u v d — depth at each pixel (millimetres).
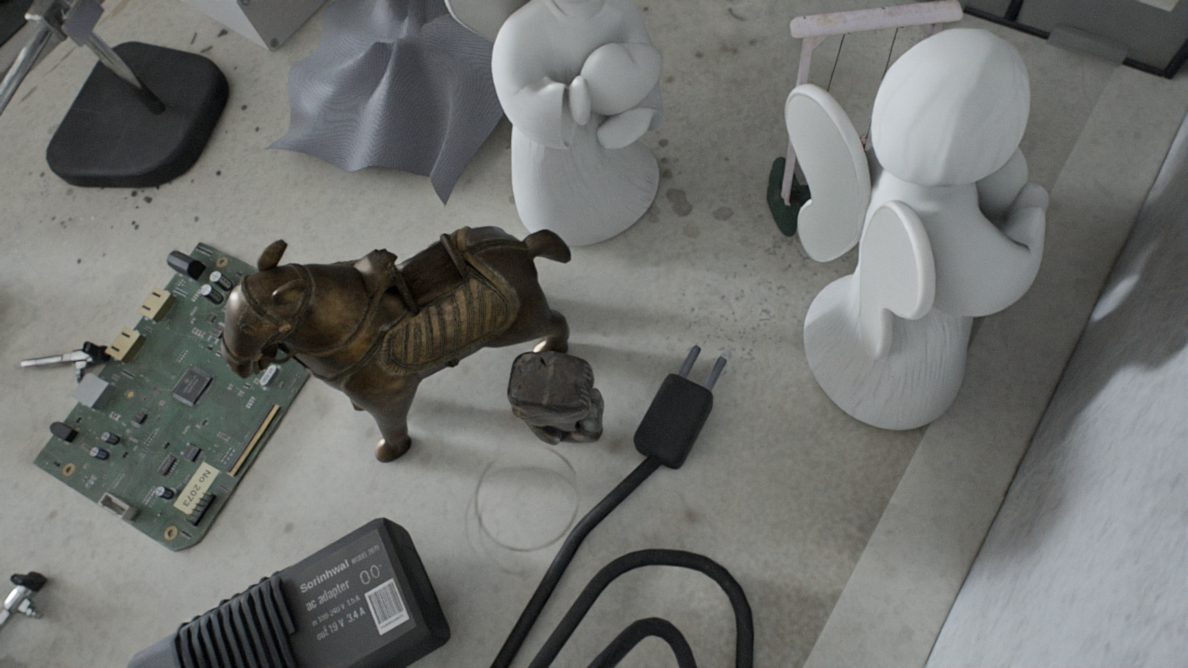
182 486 353
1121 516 182
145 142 423
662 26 426
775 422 329
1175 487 163
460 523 331
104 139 428
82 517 356
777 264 359
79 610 339
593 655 303
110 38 485
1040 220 235
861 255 261
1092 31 383
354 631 285
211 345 381
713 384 330
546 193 346
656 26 427
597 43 288
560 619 310
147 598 337
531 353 281
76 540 352
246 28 449
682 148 392
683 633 301
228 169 428
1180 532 150
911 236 210
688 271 364
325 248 398
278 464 353
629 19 296
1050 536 225
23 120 466
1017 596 225
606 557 317
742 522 315
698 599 305
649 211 380
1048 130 367
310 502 344
